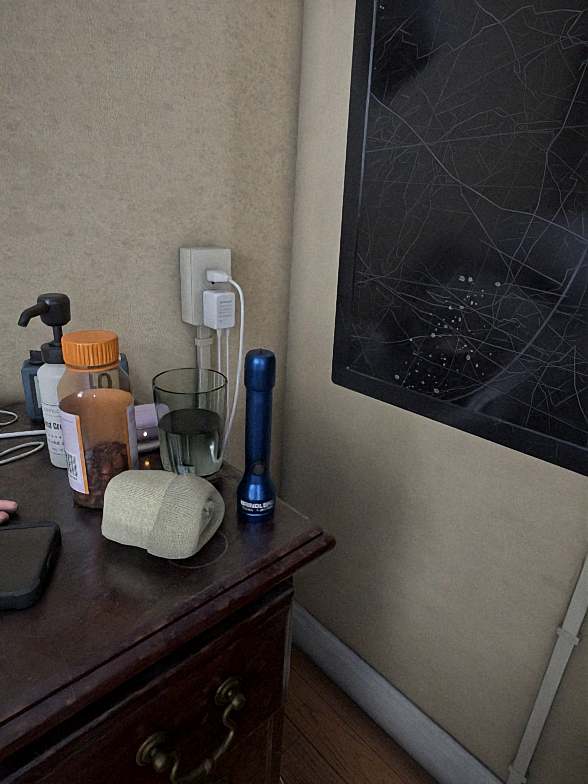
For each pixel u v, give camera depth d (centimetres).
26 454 50.1
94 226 64.0
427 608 84.3
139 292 71.2
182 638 32.3
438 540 79.2
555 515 64.1
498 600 73.4
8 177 55.8
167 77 64.5
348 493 92.6
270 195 82.0
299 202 85.0
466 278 26.9
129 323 71.6
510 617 72.5
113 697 31.1
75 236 62.7
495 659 76.2
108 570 35.8
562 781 72.3
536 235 23.8
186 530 35.1
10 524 40.1
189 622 33.0
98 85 59.2
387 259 30.0
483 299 26.5
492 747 80.6
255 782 49.1
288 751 93.1
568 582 64.8
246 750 45.8
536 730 71.9
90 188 62.2
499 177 24.3
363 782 88.8
